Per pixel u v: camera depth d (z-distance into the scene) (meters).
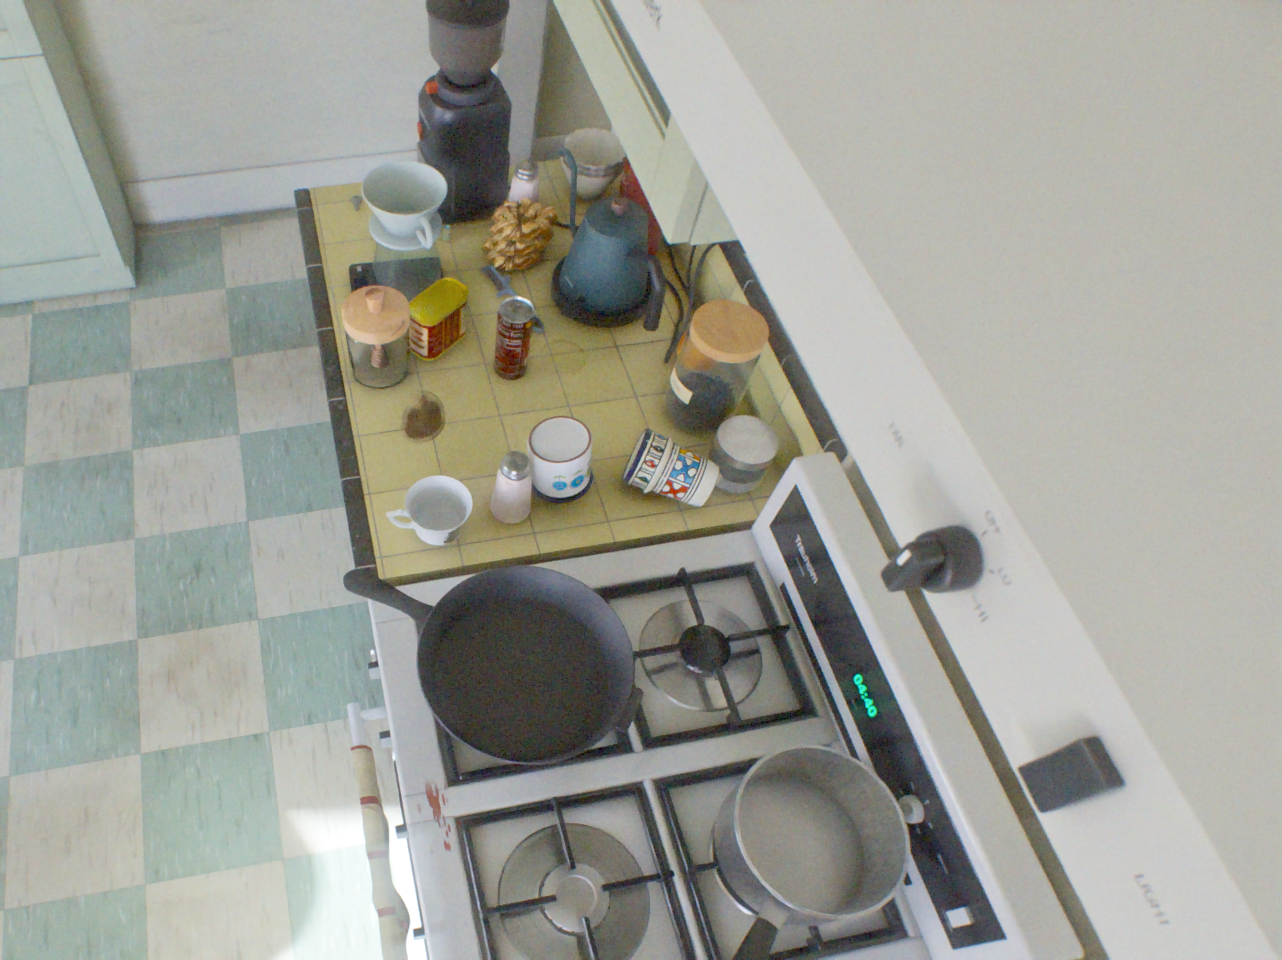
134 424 2.414
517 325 1.202
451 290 1.281
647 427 1.265
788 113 0.333
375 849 1.188
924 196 0.292
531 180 1.386
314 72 2.504
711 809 1.008
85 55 2.340
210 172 2.714
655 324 1.283
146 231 2.799
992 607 0.262
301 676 2.056
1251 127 0.245
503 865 0.975
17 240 2.429
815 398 1.122
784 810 0.962
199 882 1.826
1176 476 0.229
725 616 1.128
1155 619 0.222
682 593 1.146
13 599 2.144
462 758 1.034
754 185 0.358
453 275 1.412
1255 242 0.236
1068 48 0.281
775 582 1.131
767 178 0.347
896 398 0.291
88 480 2.320
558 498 1.162
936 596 0.287
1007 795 0.896
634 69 0.744
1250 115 0.246
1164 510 0.228
